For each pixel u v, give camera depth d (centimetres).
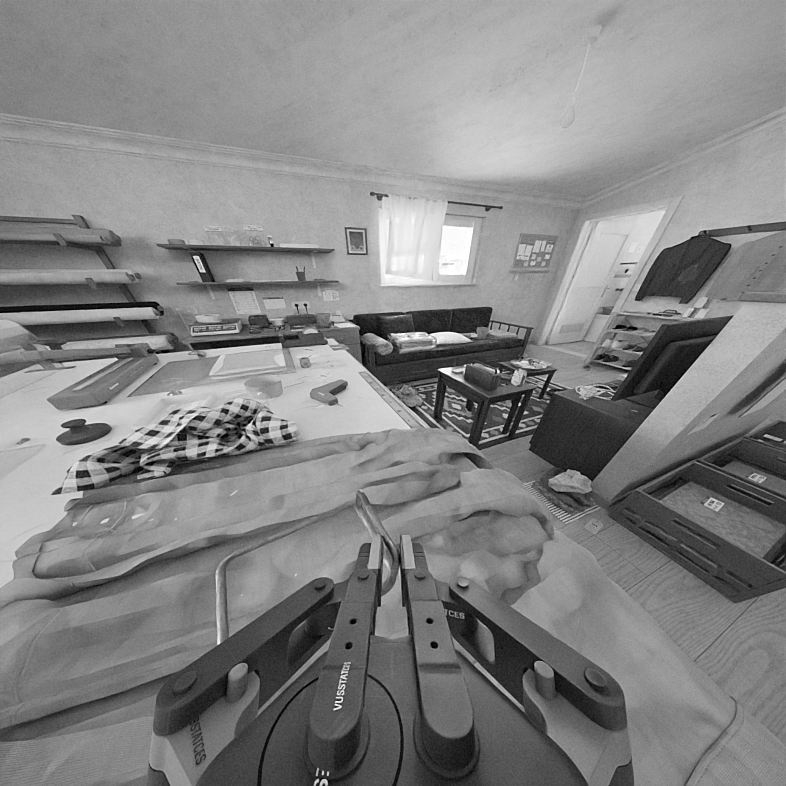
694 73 139.3
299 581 25.8
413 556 13.3
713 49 126.9
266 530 28.8
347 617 8.8
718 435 123.1
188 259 196.1
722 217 209.8
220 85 124.8
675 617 81.4
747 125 183.4
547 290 353.4
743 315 69.2
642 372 103.3
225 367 81.4
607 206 274.6
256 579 26.0
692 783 15.2
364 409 59.5
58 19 95.3
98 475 33.9
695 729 17.1
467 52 118.8
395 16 102.8
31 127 137.4
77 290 183.6
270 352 97.2
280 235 208.5
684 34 118.7
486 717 6.3
